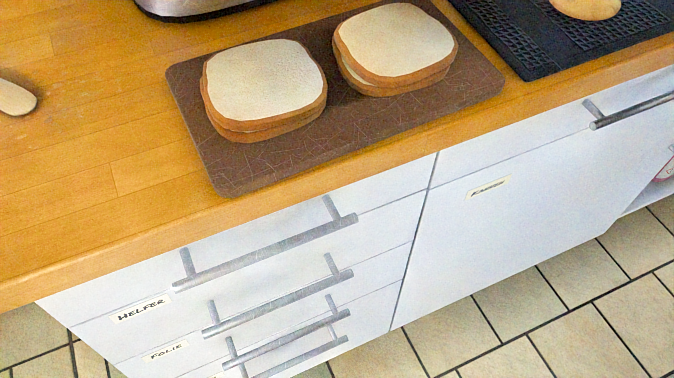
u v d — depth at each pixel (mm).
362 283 816
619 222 1451
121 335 608
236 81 459
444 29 504
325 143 450
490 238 916
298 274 688
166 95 500
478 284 1121
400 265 827
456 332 1263
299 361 847
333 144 449
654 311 1300
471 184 704
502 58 534
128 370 691
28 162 451
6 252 400
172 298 592
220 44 544
